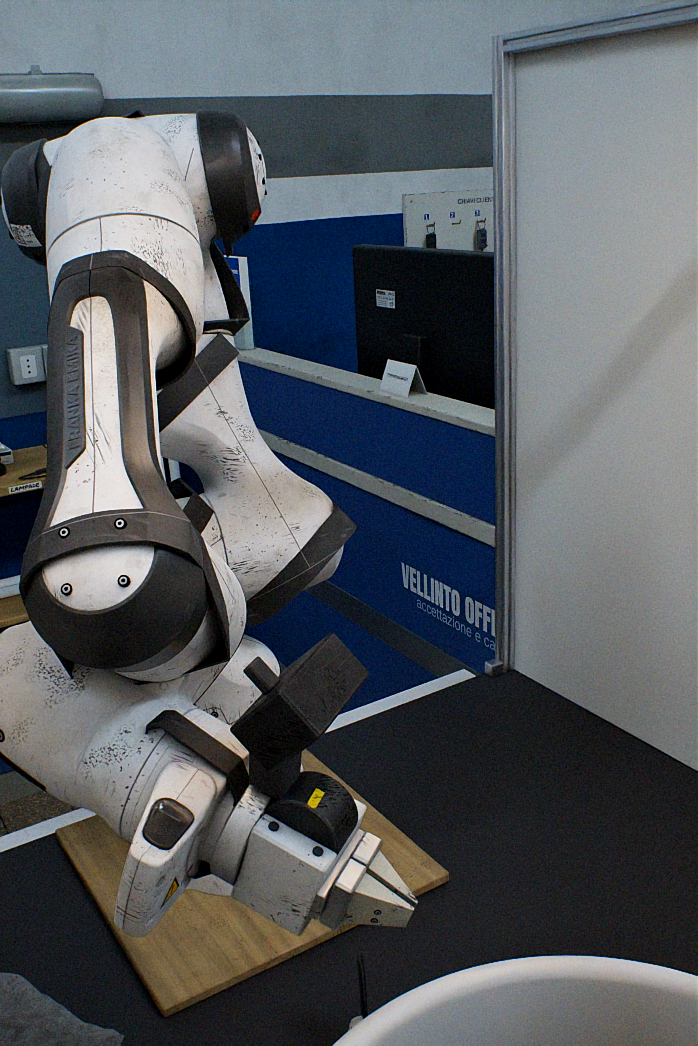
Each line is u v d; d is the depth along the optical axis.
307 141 2.566
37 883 1.019
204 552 0.545
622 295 1.091
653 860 1.005
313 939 0.913
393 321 2.076
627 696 1.221
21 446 2.385
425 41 2.667
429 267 1.929
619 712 1.240
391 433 1.829
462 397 1.928
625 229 1.067
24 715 0.582
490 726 1.267
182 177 0.727
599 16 1.006
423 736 1.253
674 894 0.956
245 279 2.302
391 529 1.915
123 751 0.570
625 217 1.063
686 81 0.960
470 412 1.654
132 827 0.567
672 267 1.025
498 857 1.024
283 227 2.593
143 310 0.606
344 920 0.562
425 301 1.965
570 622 1.283
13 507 2.413
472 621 1.744
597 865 1.004
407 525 1.862
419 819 1.092
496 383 1.274
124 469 0.543
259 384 2.264
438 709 1.313
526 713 1.292
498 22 2.770
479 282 1.810
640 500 1.134
